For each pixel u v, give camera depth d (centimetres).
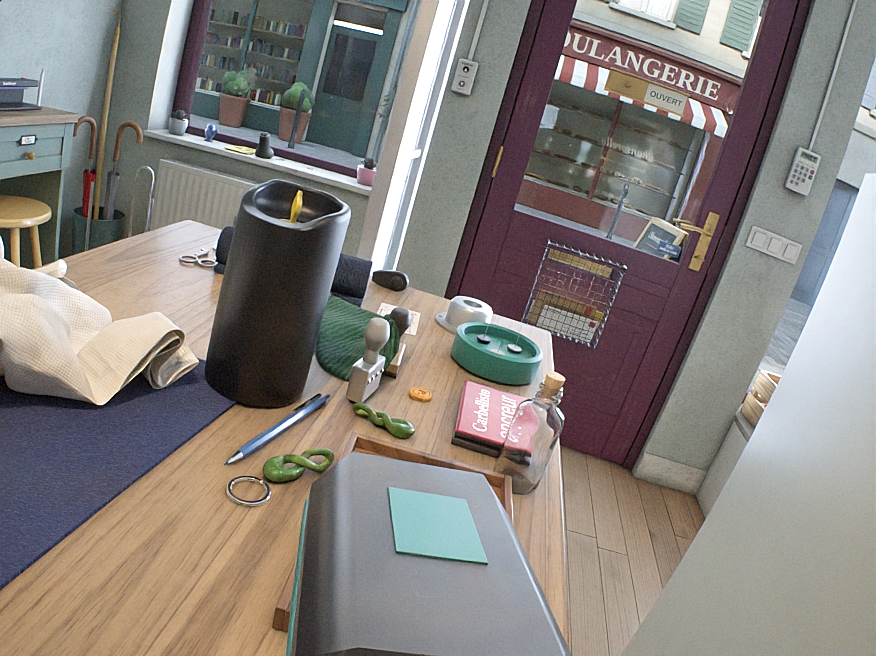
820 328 86.9
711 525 104.4
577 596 169.8
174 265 73.2
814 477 72.5
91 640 24.9
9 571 26.2
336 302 71.6
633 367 238.5
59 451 35.9
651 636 109.6
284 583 32.6
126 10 218.3
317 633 11.8
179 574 30.7
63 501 32.1
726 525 97.2
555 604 36.6
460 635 11.8
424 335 74.2
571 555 187.7
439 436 52.8
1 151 148.3
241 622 29.1
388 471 18.3
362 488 16.9
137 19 219.0
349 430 49.7
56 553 28.9
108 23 214.7
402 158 102.2
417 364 65.7
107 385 42.7
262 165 228.5
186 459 40.1
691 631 91.8
